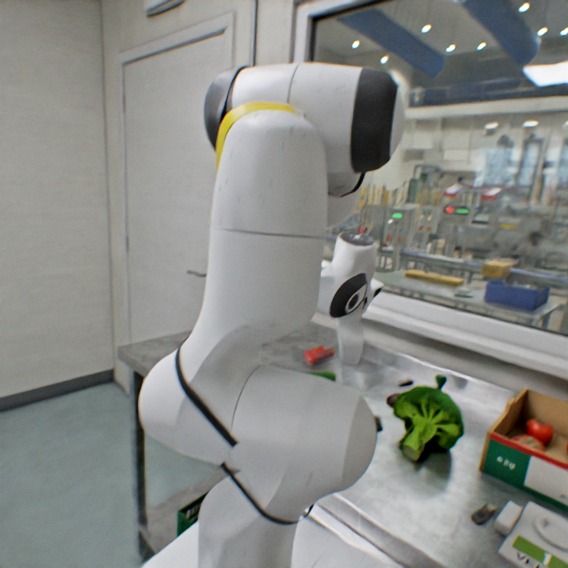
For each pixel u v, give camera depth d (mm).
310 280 370
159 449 2264
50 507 1811
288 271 352
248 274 348
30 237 2404
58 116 2368
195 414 390
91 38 2401
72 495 1888
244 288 351
